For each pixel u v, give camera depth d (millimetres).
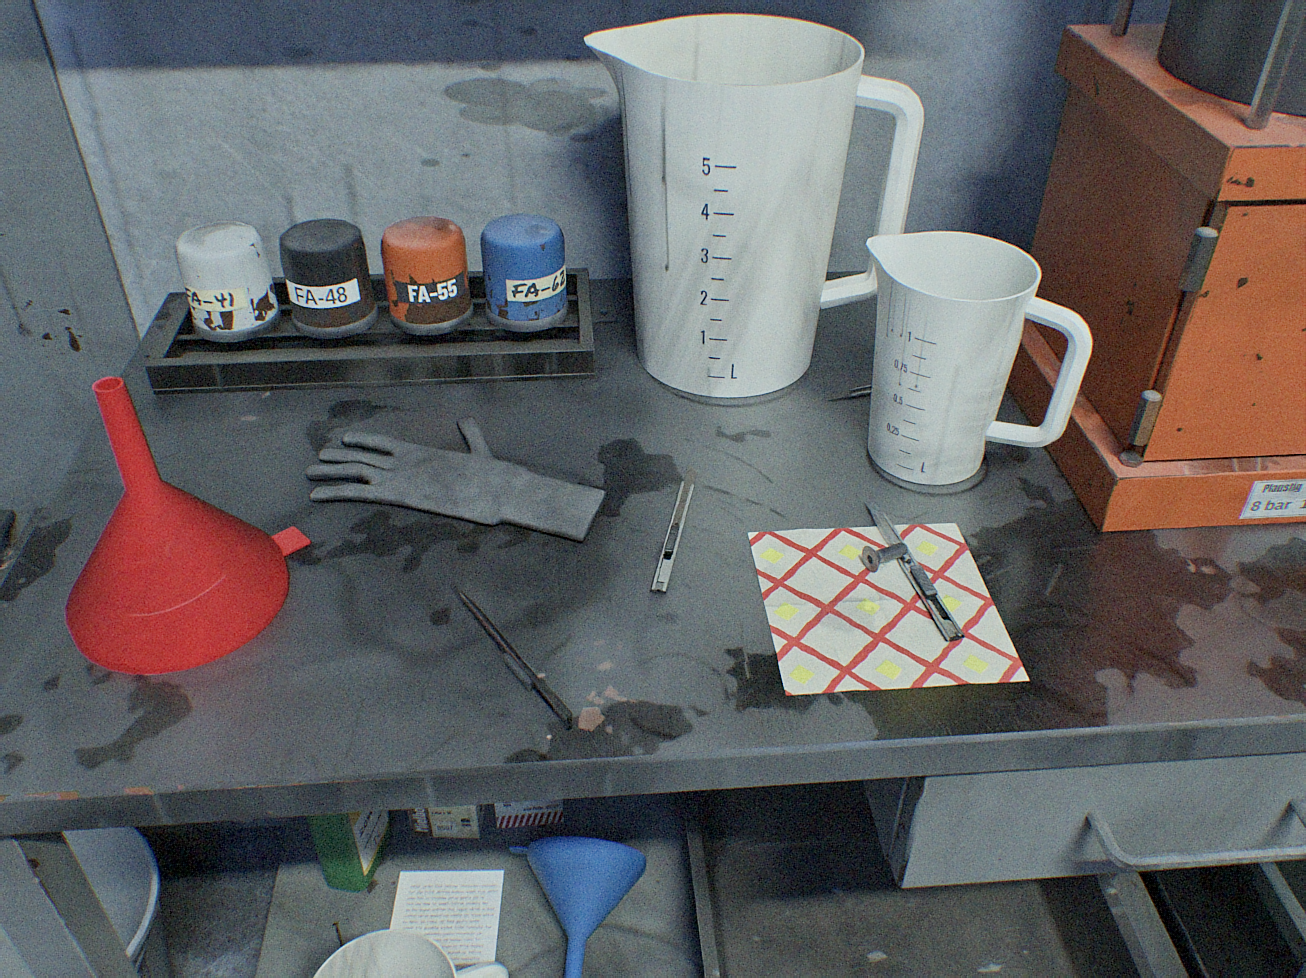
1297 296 712
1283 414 770
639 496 836
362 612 733
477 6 961
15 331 1099
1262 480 787
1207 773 706
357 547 786
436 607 737
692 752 642
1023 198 1116
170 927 1498
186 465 863
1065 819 724
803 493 840
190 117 998
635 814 1412
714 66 941
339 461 859
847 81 807
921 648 710
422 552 782
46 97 966
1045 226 917
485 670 692
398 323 979
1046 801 710
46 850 703
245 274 938
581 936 1233
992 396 805
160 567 680
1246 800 729
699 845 1249
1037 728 659
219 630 694
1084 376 859
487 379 960
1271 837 758
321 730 653
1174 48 742
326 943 1268
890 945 1268
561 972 1243
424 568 769
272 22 955
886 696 678
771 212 837
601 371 979
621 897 1263
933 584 756
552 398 944
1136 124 746
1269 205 671
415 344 1003
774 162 810
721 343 910
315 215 1064
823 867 1348
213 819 638
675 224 855
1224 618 735
